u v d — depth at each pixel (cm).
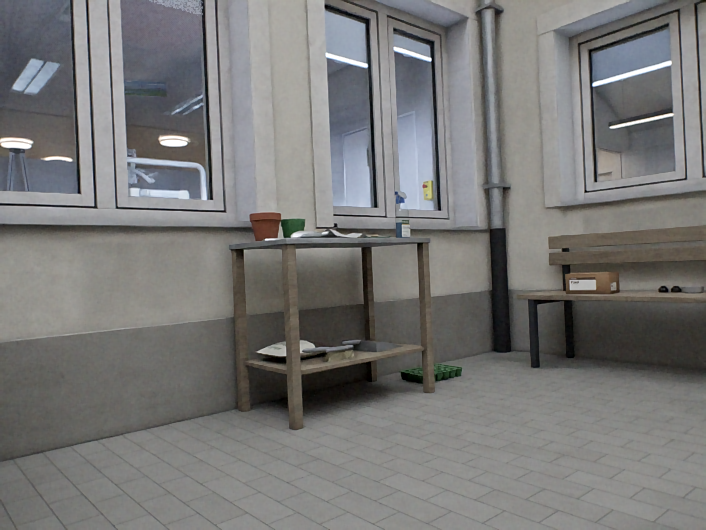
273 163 291.9
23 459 209.7
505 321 400.5
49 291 223.2
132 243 245.1
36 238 220.8
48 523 154.0
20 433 212.6
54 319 224.1
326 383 308.7
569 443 200.9
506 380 309.0
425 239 286.6
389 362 340.6
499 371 334.5
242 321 266.7
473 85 405.9
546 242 388.6
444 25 417.0
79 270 230.7
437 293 375.9
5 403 209.7
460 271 392.6
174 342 253.0
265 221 262.1
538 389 284.8
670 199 327.1
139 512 158.6
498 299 401.2
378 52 376.2
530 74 393.9
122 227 242.5
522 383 299.9
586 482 165.9
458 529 140.3
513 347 408.2
